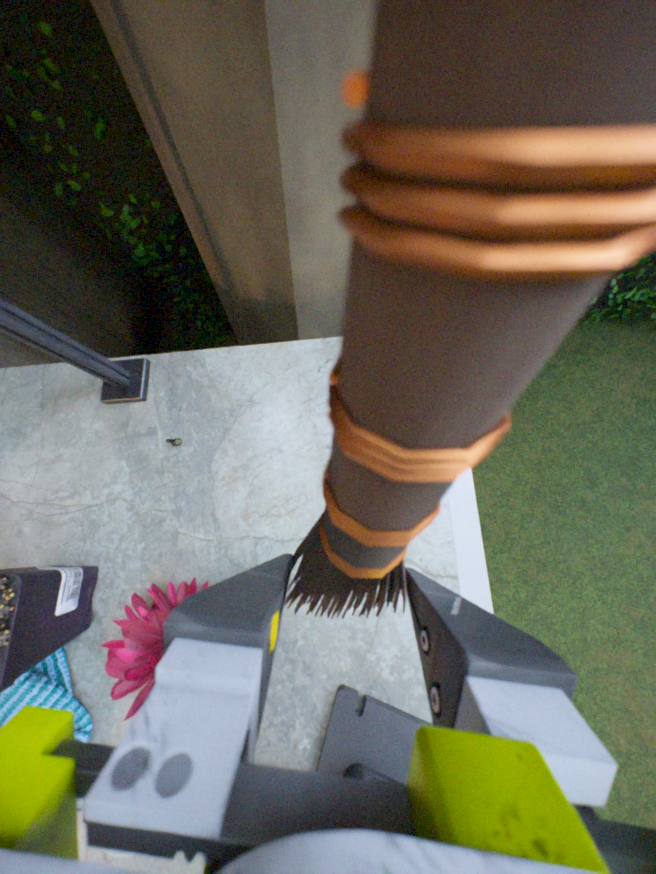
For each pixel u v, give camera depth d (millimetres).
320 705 297
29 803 55
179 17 216
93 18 427
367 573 76
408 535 54
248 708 64
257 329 580
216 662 69
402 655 298
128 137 566
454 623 86
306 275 422
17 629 256
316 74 234
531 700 67
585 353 1166
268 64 223
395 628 304
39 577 279
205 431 377
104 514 368
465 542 317
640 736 900
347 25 216
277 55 219
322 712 296
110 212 722
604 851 58
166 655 70
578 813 59
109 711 318
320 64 230
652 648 942
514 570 1030
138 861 287
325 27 214
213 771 53
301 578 106
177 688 66
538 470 1093
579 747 59
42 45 456
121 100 513
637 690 924
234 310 570
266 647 78
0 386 428
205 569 339
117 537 359
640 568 991
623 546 1010
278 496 348
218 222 372
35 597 273
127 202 698
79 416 402
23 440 404
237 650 72
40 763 60
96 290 982
